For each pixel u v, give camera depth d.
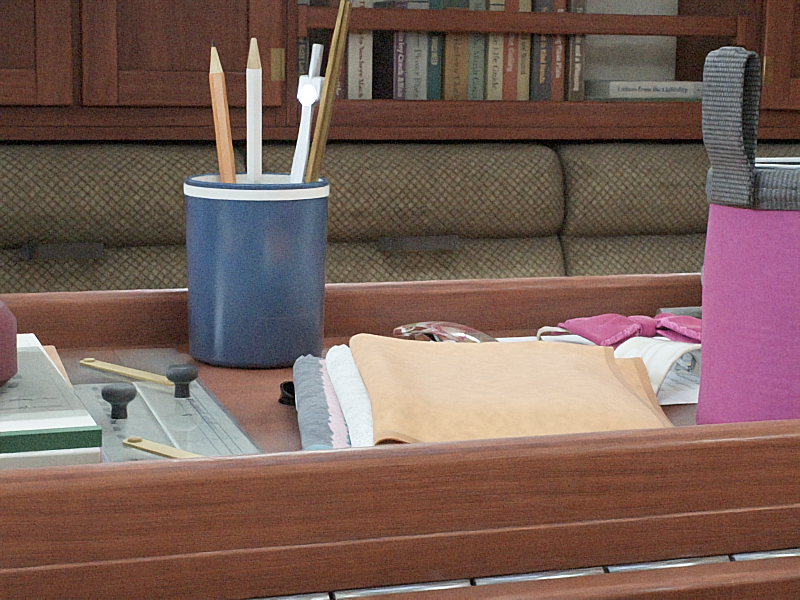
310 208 0.808
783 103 2.488
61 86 2.141
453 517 0.544
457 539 0.545
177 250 2.222
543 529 0.554
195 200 0.807
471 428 0.612
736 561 0.575
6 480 0.496
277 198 0.794
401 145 2.326
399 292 0.913
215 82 0.849
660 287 0.965
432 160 2.310
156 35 2.175
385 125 2.310
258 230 0.795
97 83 2.155
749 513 0.580
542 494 0.553
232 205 0.794
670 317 0.872
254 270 0.799
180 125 2.216
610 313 0.957
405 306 0.915
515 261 2.361
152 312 0.870
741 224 0.648
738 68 0.625
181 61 2.191
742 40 2.466
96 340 0.862
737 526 0.579
